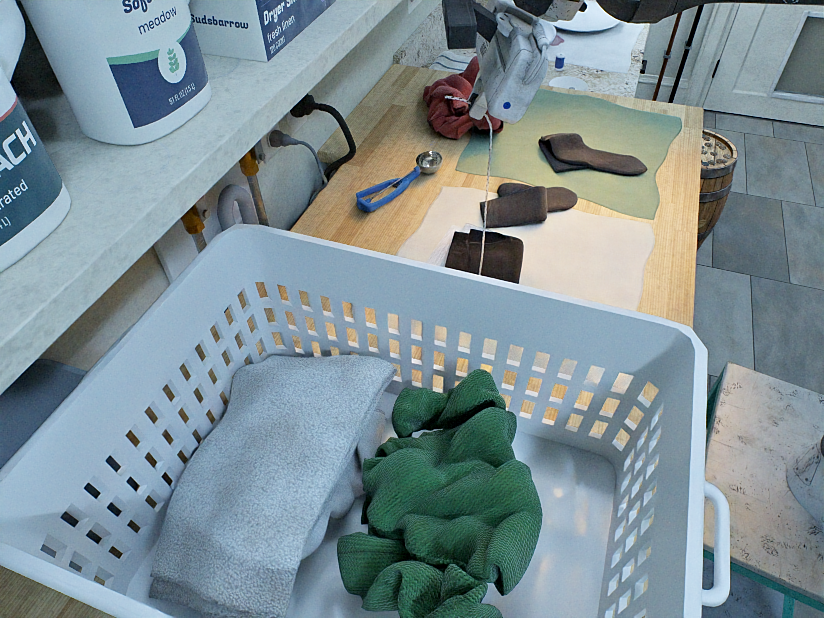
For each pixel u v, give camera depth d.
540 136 1.332
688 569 0.436
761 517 0.892
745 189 2.852
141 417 0.639
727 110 3.330
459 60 1.780
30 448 0.517
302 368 0.728
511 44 0.623
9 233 0.383
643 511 0.586
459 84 1.385
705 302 2.336
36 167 0.394
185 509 0.649
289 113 1.156
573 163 1.233
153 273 0.902
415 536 0.555
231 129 0.515
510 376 0.870
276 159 1.160
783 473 0.941
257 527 0.586
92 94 0.463
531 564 0.675
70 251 0.405
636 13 0.496
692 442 0.509
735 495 0.917
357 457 0.728
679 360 0.610
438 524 0.570
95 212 0.435
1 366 0.351
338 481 0.650
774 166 2.983
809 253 2.525
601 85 1.665
